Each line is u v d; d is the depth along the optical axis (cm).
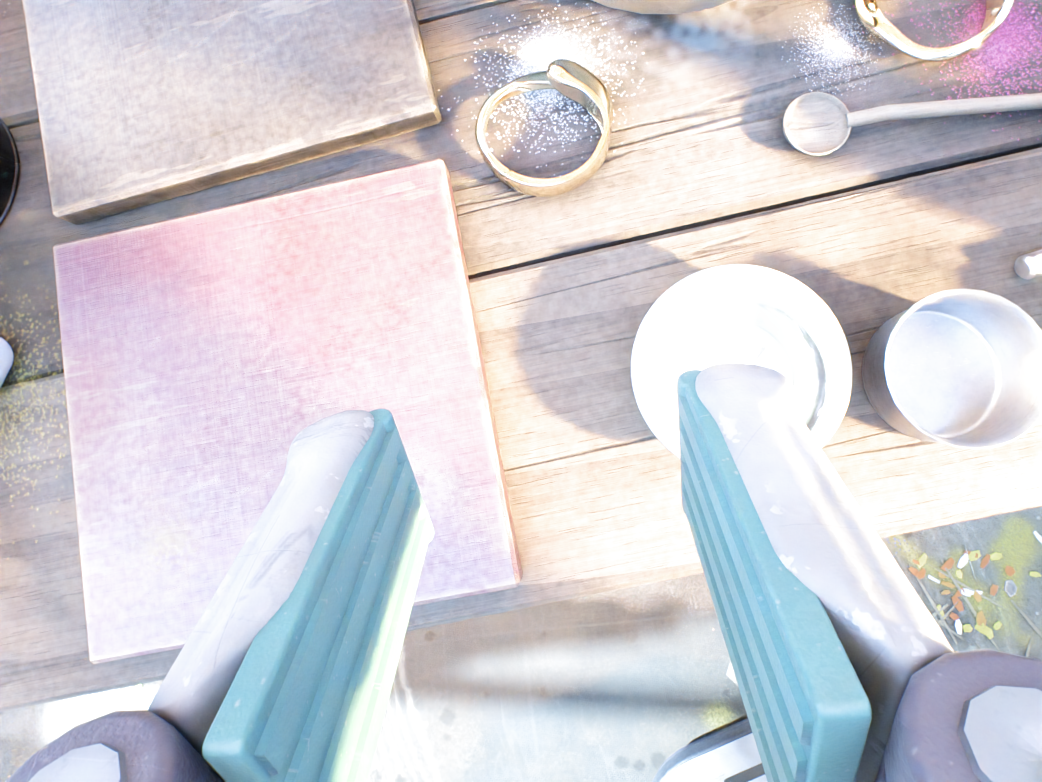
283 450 27.8
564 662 99.0
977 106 27.5
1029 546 95.7
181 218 29.6
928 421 26.9
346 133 29.6
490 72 30.9
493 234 29.9
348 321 28.3
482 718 99.0
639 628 98.7
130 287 29.4
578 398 28.6
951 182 28.3
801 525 5.1
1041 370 24.5
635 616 99.0
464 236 30.0
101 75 30.9
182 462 28.1
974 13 29.2
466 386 27.5
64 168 30.5
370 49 29.8
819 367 26.5
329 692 5.5
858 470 27.2
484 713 99.1
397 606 7.5
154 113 30.4
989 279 27.7
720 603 6.8
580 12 30.9
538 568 27.8
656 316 26.5
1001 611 94.9
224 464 28.0
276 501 6.8
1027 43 28.8
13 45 33.4
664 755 96.2
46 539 29.9
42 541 29.9
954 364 27.1
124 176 30.1
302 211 29.1
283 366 28.3
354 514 6.6
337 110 29.6
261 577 5.6
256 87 30.1
